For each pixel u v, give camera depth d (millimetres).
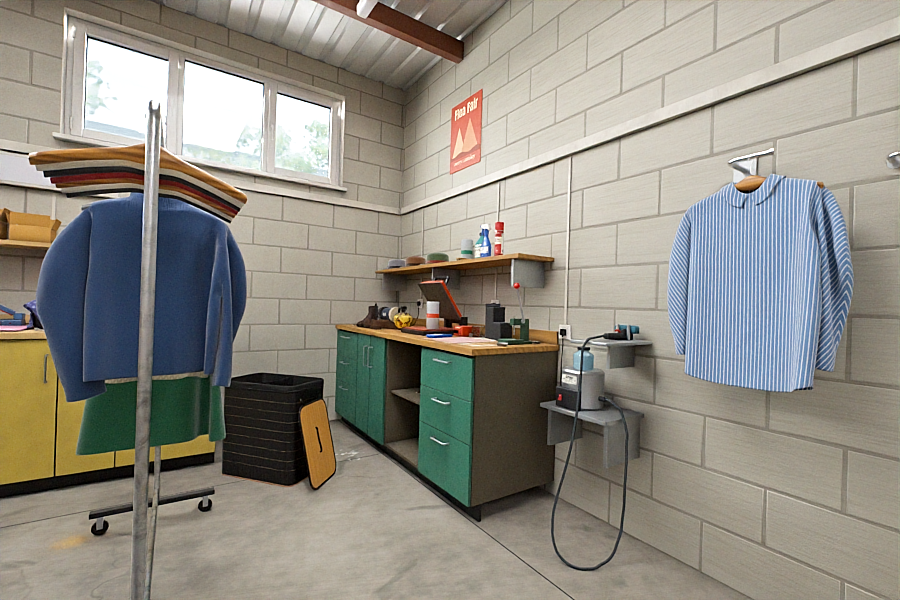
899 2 1320
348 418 3511
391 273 3935
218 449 3015
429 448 2402
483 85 3128
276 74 3520
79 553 1764
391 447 2863
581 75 2362
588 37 2328
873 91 1363
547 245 2542
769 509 1566
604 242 2204
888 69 1335
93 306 1299
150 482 2452
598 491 2191
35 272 2704
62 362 1271
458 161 3369
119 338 1354
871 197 1359
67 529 1940
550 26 2572
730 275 1535
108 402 1717
